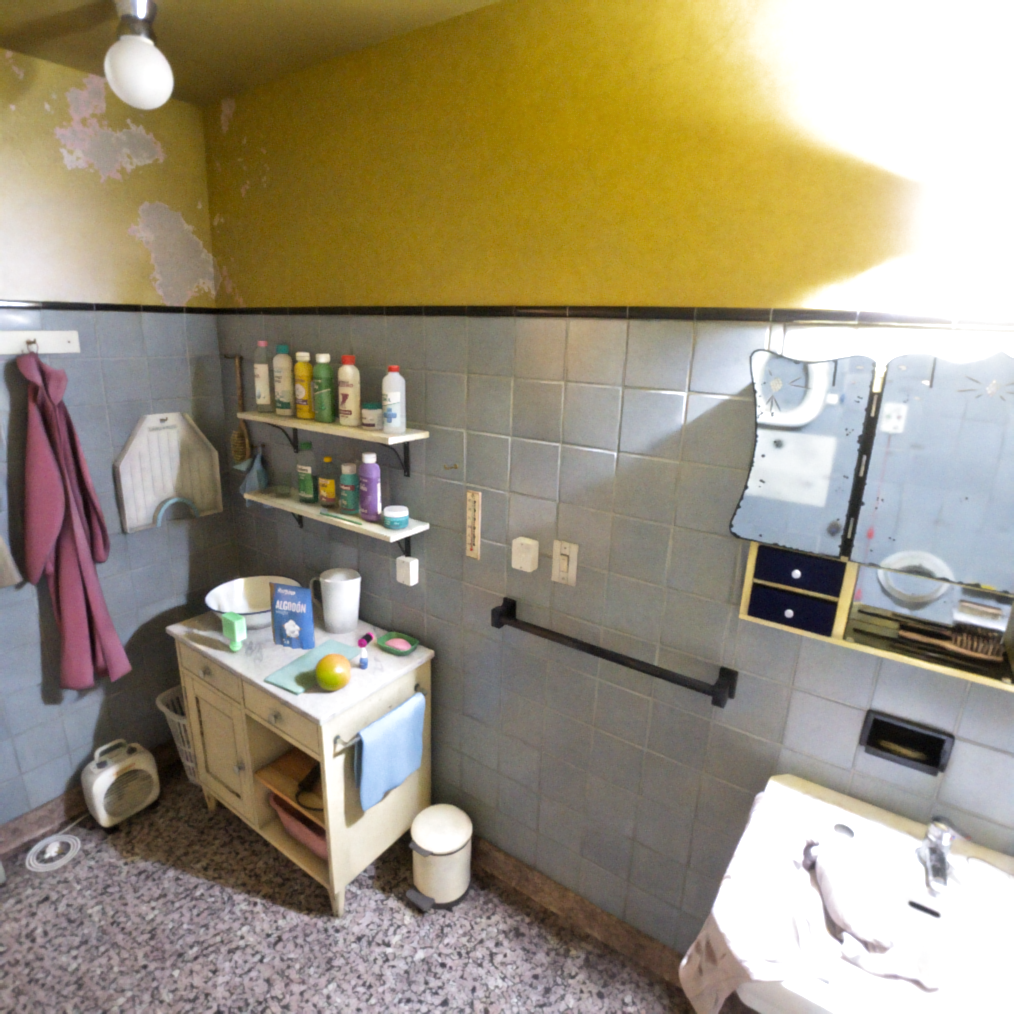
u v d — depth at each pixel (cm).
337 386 192.3
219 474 231.7
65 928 169.1
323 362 179.4
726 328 121.3
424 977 162.0
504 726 180.8
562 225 137.8
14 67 160.4
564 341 142.9
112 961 160.9
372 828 181.1
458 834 180.2
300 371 185.5
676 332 127.3
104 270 190.4
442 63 146.8
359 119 165.7
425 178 157.0
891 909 107.3
